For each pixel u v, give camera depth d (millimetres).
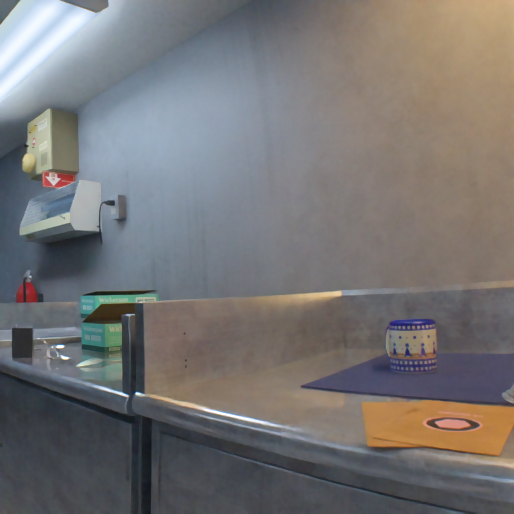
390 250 1077
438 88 966
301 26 1338
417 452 383
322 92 1276
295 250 1344
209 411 646
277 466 572
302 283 1313
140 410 770
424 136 1003
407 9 1027
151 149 1987
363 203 1154
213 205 1659
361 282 1145
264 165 1466
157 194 1937
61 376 1067
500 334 794
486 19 844
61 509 1037
